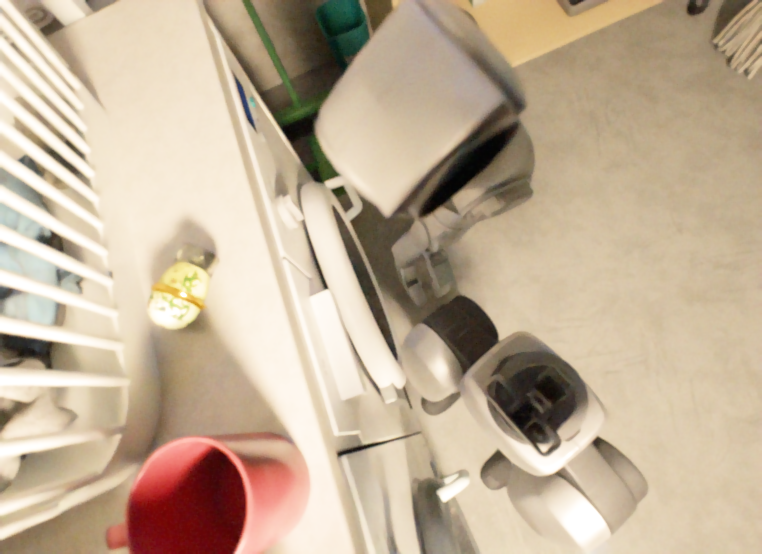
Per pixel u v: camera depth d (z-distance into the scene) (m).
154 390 0.364
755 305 1.111
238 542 0.313
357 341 0.662
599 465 0.455
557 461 0.421
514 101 0.169
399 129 0.155
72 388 0.388
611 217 1.255
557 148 1.357
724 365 1.084
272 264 0.397
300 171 0.898
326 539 0.313
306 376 0.362
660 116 1.322
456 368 0.537
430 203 0.188
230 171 0.435
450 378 0.544
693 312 1.135
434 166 0.148
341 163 0.180
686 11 1.417
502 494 1.092
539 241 1.276
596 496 0.447
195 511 0.306
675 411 1.074
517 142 0.262
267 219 0.482
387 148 0.158
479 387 0.457
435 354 0.535
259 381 0.360
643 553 0.999
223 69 0.571
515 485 0.560
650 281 1.180
